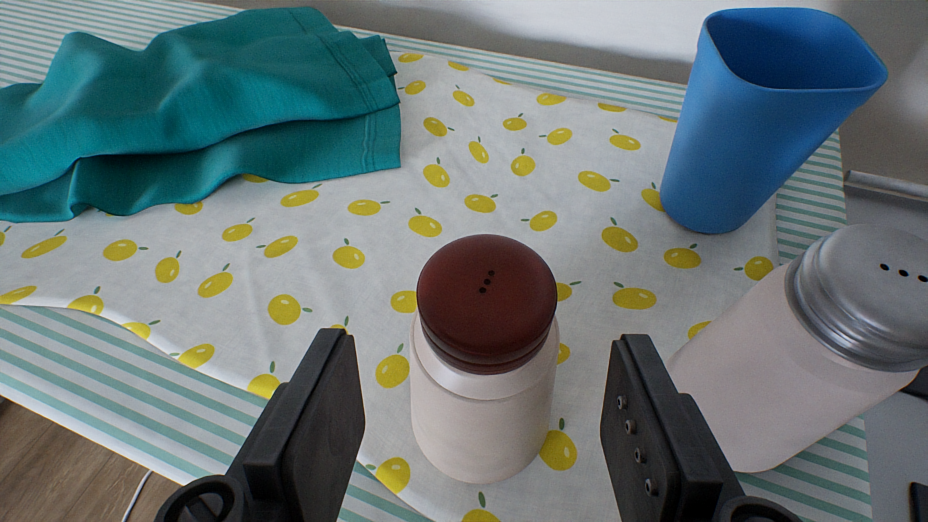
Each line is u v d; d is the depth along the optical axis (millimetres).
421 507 195
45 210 301
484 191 298
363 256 273
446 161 316
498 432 154
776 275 154
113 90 322
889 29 320
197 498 74
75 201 281
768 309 147
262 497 77
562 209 286
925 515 207
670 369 207
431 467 203
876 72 193
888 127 367
